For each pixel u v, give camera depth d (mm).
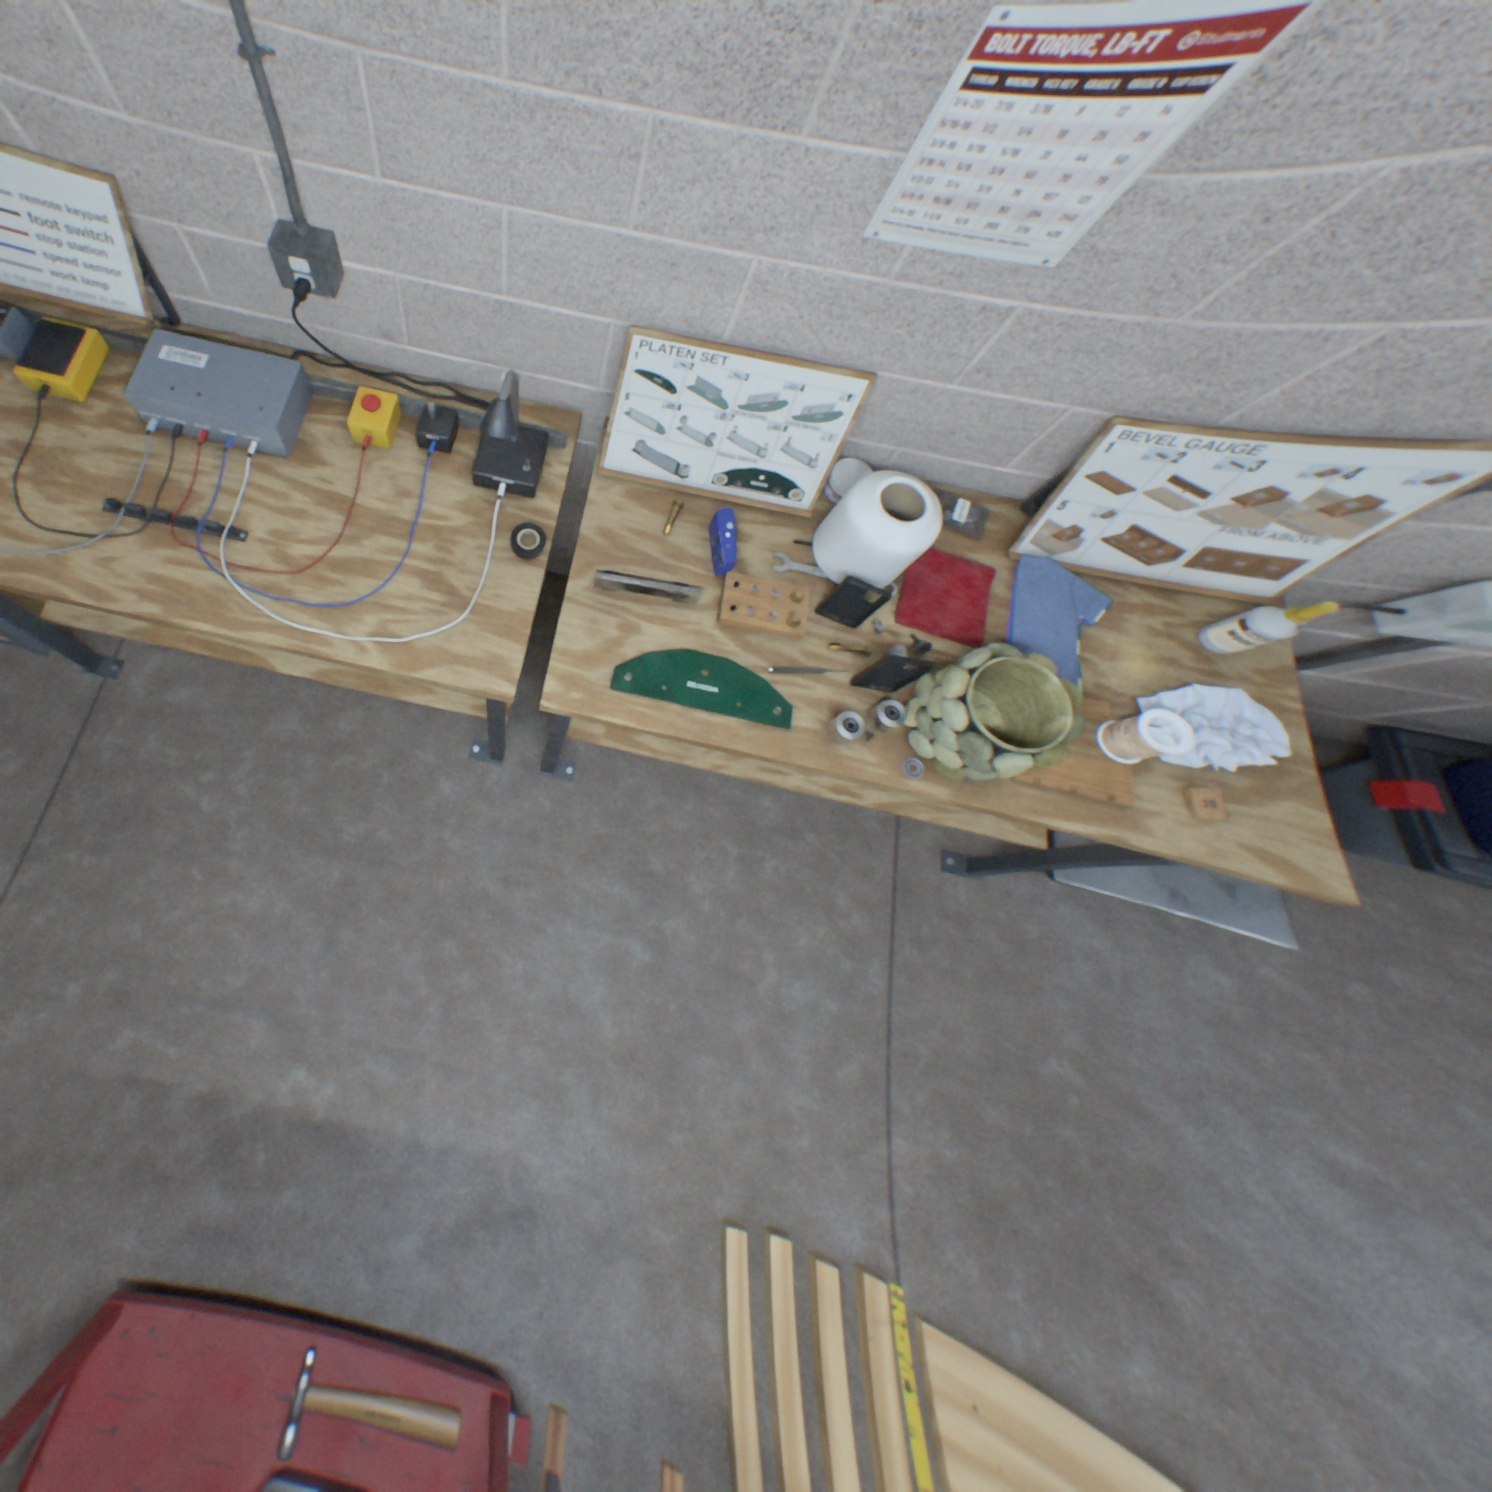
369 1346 1804
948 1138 2121
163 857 2273
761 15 1015
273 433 1626
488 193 1327
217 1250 1991
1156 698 1578
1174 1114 2179
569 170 1255
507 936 2233
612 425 1642
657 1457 1923
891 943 2268
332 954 2202
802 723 1549
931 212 1191
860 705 1566
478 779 2378
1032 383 1452
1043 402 1493
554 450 1741
